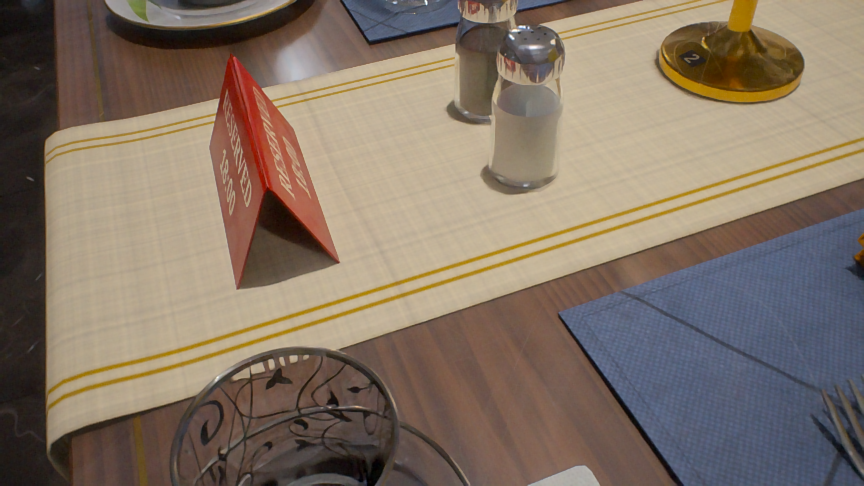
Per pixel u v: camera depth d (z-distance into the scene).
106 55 0.554
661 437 0.297
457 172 0.433
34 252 1.502
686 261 0.374
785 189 0.410
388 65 0.524
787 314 0.344
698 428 0.301
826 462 0.288
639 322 0.343
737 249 0.379
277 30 0.572
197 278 0.377
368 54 0.540
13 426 1.199
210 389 0.211
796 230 0.388
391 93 0.498
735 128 0.454
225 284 0.373
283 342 0.344
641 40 0.538
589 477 0.289
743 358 0.326
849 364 0.322
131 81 0.525
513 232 0.393
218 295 0.368
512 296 0.361
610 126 0.461
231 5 0.586
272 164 0.364
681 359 0.326
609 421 0.308
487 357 0.335
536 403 0.316
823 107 0.467
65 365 0.335
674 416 0.305
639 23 0.556
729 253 0.377
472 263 0.377
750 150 0.437
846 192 0.408
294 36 0.564
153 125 0.480
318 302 0.361
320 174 0.437
